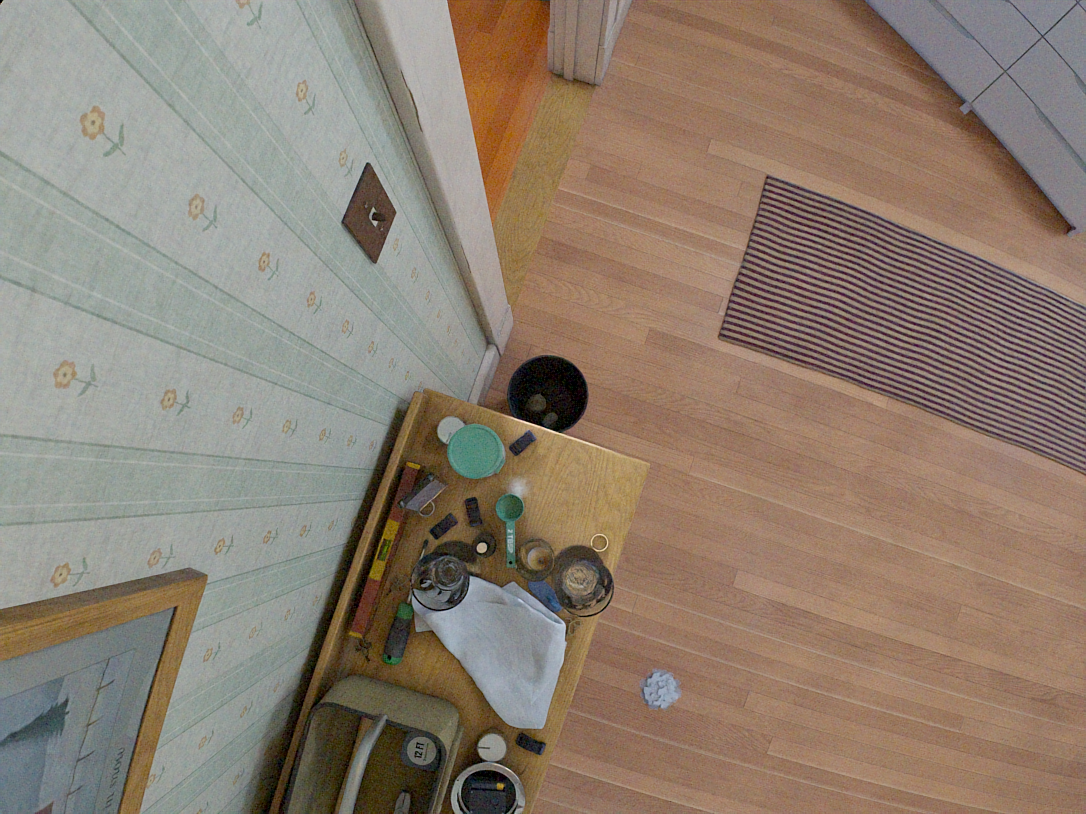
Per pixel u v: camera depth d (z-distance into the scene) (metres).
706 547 1.805
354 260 0.649
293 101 0.435
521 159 1.900
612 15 1.668
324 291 0.605
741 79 1.929
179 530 0.485
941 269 1.870
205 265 0.407
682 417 1.837
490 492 1.020
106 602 0.383
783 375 1.848
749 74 1.931
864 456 1.829
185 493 0.477
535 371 1.699
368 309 0.737
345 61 0.482
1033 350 1.853
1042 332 1.858
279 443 0.621
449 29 0.619
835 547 1.806
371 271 0.706
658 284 1.870
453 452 0.902
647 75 1.928
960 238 1.888
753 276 1.863
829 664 1.778
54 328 0.296
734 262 1.876
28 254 0.264
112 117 0.283
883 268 1.872
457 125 0.761
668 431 1.833
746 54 1.937
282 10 0.378
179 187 0.353
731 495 1.818
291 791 0.832
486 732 0.973
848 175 1.903
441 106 0.684
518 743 0.983
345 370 0.732
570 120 1.908
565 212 1.887
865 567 1.802
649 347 1.854
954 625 1.787
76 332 0.313
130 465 0.397
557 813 1.740
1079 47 1.381
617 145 1.906
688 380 1.846
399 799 0.957
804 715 1.765
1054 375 1.847
